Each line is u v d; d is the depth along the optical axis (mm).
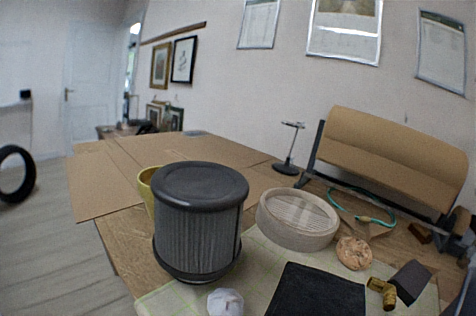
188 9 1148
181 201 179
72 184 379
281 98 847
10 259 536
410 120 506
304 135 809
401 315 167
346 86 649
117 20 2080
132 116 2052
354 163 503
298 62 756
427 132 465
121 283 868
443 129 416
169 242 203
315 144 636
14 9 672
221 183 240
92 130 2371
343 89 660
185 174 249
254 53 888
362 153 482
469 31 213
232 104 1041
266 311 205
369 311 193
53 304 509
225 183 242
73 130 2109
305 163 828
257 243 348
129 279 215
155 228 226
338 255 315
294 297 227
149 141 820
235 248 242
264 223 372
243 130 1023
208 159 730
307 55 722
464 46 258
